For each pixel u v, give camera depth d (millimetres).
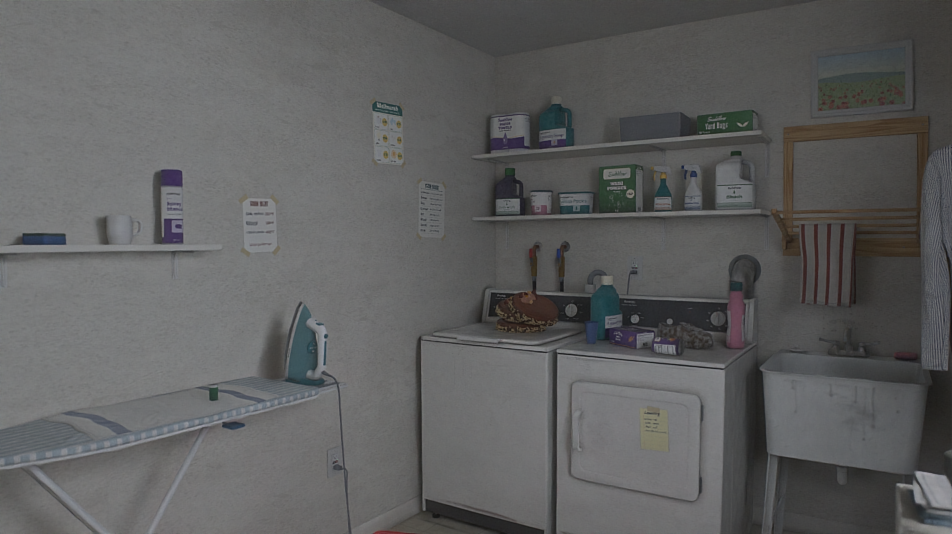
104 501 1923
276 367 2475
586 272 3498
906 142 2667
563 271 3513
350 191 2795
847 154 2793
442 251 3366
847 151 2793
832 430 2336
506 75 3729
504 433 2877
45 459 1437
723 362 2378
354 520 2846
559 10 2995
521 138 3484
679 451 2421
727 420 2411
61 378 1818
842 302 2590
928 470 2657
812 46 2852
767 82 2963
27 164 1732
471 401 2969
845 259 2570
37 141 1752
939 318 1826
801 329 2921
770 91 2958
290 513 2540
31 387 1750
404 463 3134
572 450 2664
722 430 2360
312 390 2071
